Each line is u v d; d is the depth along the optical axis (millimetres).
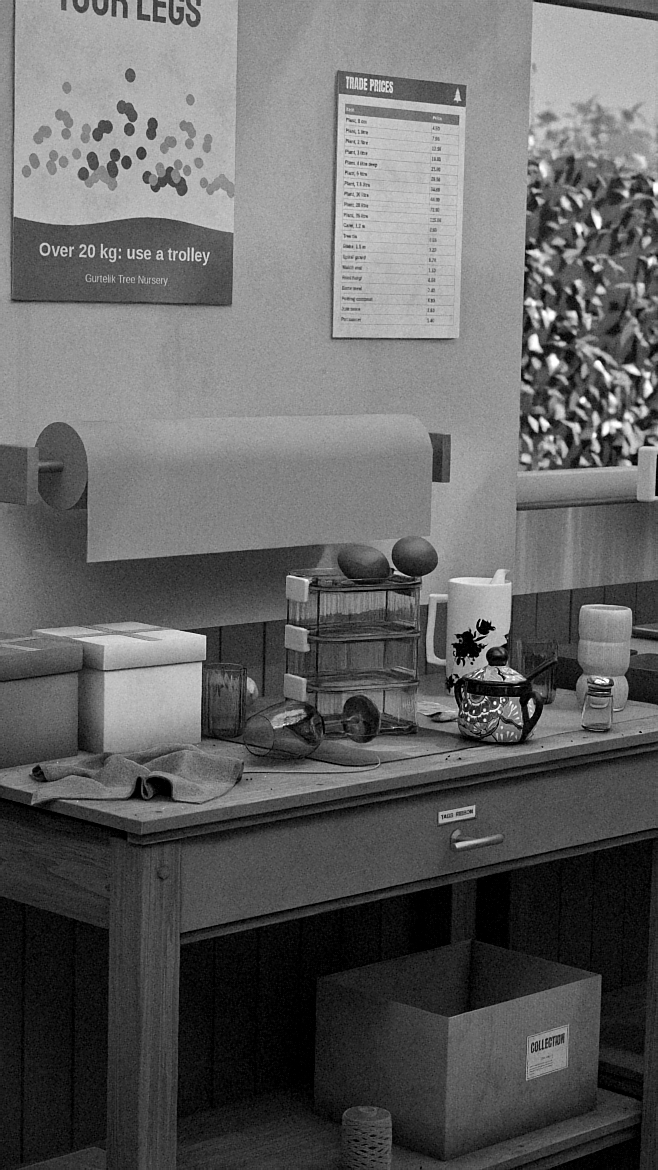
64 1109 3663
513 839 3475
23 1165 3557
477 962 4023
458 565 4166
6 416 3456
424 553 3491
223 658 3801
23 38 3403
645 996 4501
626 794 3652
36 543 3517
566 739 3548
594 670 3785
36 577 3523
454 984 4006
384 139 3927
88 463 3359
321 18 3810
